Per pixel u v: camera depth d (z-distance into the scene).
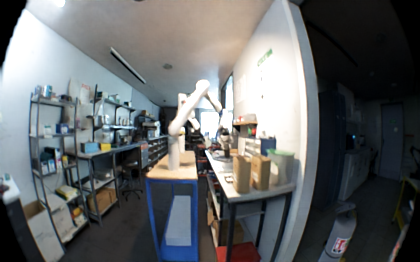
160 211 1.795
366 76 1.051
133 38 1.231
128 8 0.768
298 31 0.592
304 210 0.616
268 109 1.055
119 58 1.536
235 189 0.647
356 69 1.083
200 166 4.615
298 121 0.686
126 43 1.289
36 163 0.389
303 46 0.596
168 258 0.857
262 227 1.011
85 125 1.389
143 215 1.607
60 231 0.472
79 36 0.785
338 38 0.787
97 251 0.705
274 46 0.879
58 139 0.835
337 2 0.403
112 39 1.121
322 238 0.912
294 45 0.633
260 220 0.986
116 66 1.816
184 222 1.263
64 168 0.735
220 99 3.279
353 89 1.766
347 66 1.162
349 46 0.778
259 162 0.645
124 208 1.651
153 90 3.506
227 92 3.781
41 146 0.535
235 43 1.483
